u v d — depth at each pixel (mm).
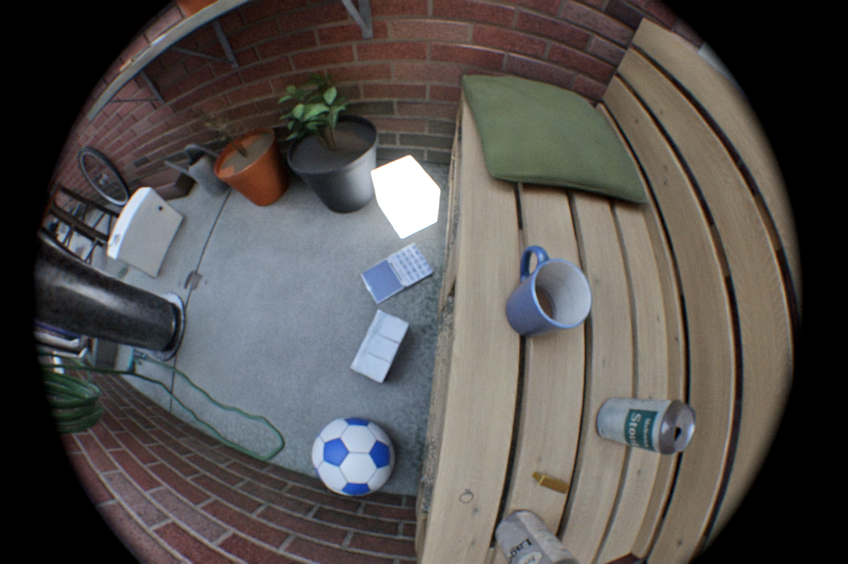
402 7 359
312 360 731
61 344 381
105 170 691
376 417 684
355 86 625
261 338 748
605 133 359
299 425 669
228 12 260
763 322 112
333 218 878
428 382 715
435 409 435
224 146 836
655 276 357
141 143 640
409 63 542
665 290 340
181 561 114
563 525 245
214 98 568
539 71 487
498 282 351
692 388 236
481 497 263
